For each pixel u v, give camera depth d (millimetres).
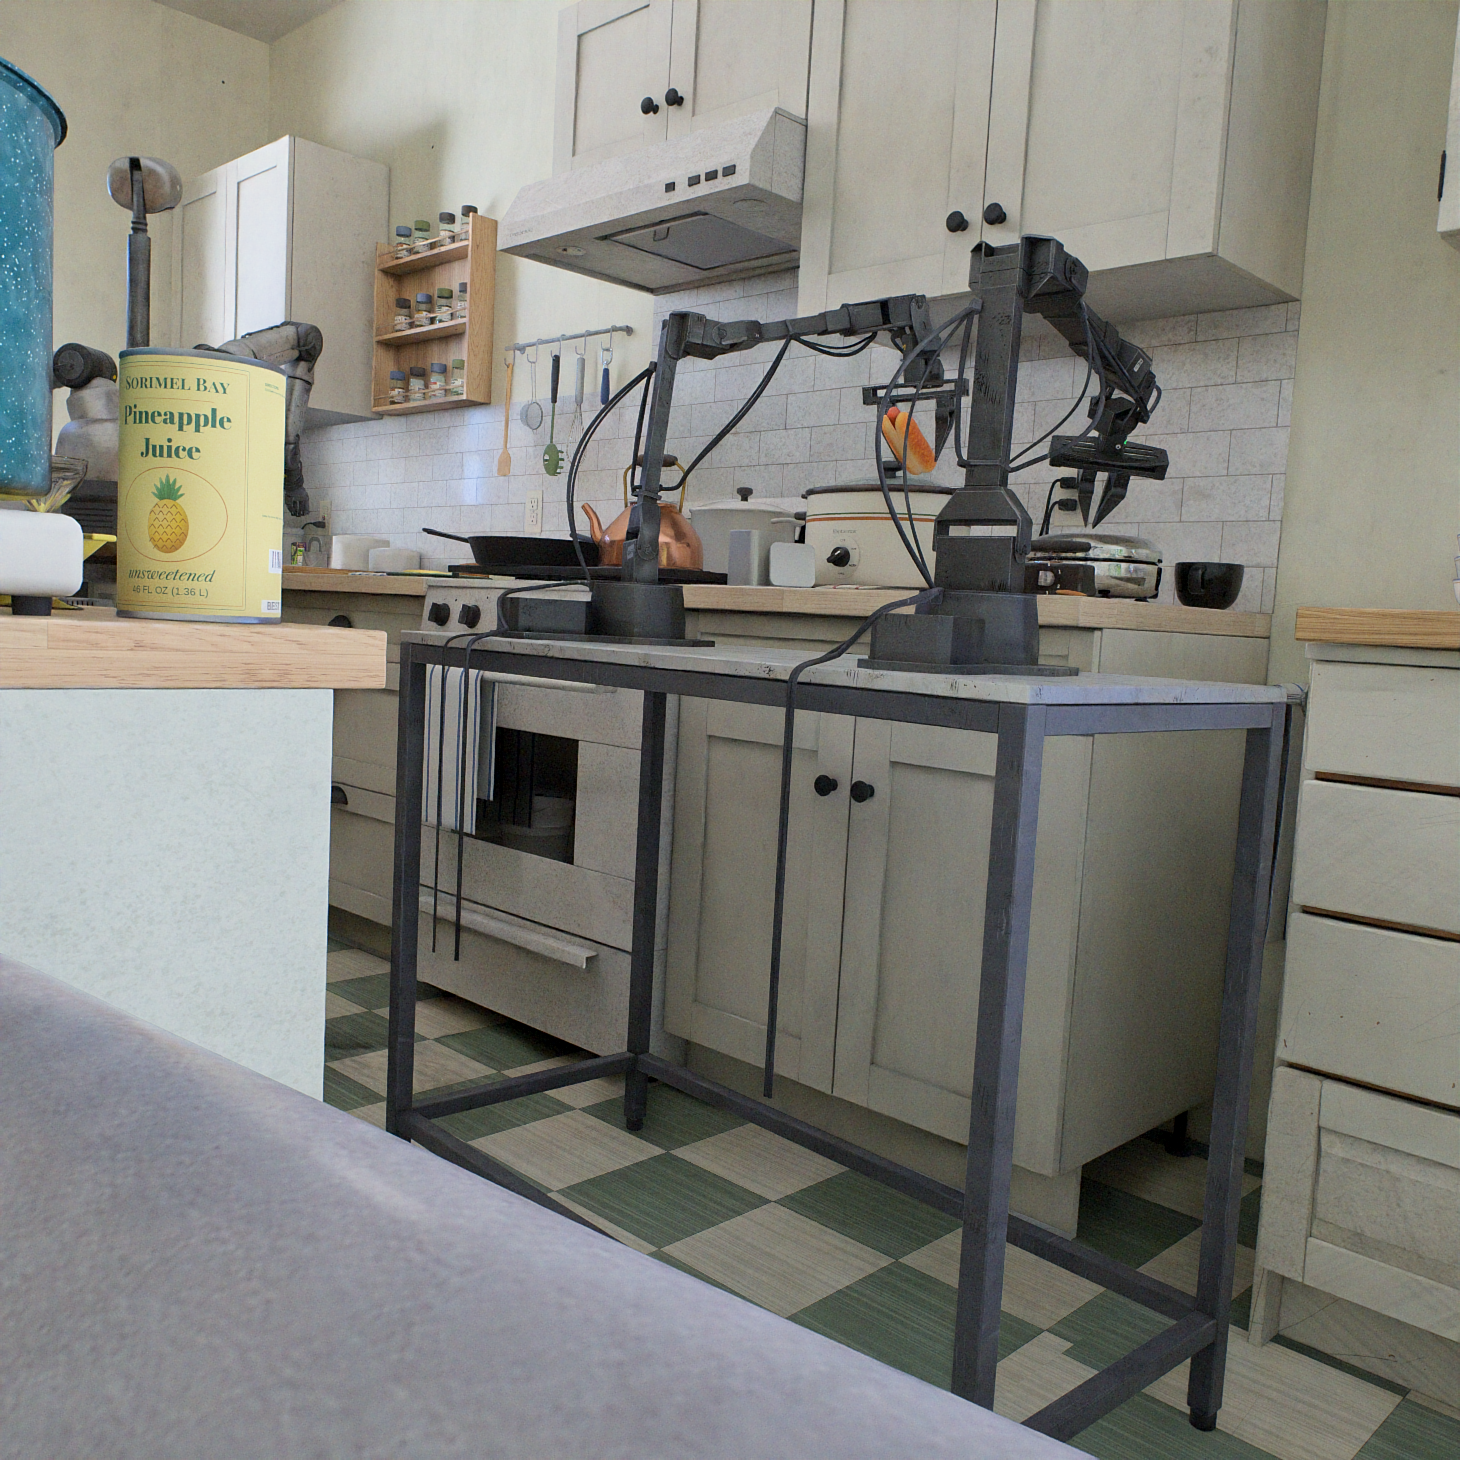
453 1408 245
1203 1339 1396
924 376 1336
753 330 1768
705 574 2367
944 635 1204
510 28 3544
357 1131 338
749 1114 1961
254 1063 862
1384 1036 1478
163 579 866
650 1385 241
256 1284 285
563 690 2329
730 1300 266
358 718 3092
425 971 2772
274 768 851
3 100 777
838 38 2331
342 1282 280
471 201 3692
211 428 862
